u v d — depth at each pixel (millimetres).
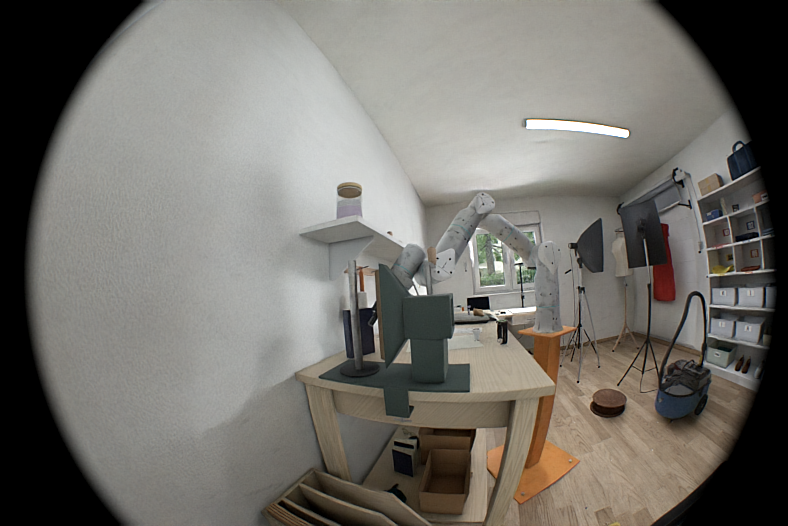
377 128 1443
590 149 1377
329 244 814
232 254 413
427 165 2068
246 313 441
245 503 226
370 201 1247
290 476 409
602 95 688
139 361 158
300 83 586
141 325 179
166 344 226
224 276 388
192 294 303
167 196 235
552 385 346
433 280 778
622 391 1024
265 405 432
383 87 1023
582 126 1065
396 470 783
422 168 2128
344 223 598
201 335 311
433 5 426
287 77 510
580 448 713
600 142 1215
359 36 613
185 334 273
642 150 1012
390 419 535
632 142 991
